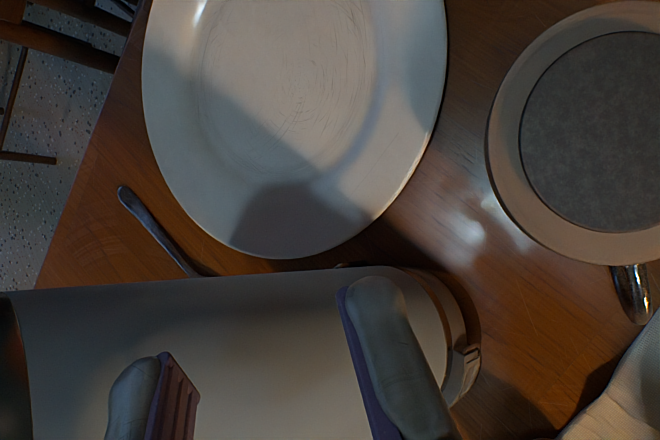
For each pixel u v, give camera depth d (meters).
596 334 0.244
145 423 0.075
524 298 0.258
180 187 0.330
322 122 0.290
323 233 0.285
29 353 0.091
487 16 0.254
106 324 0.107
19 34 0.597
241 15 0.309
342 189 0.280
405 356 0.071
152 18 0.329
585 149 0.180
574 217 0.184
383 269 0.226
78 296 0.113
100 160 0.391
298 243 0.293
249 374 0.124
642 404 0.236
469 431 0.276
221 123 0.322
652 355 0.233
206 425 0.110
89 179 0.398
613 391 0.238
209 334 0.122
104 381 0.097
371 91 0.275
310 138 0.294
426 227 0.278
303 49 0.292
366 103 0.277
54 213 1.546
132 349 0.105
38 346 0.093
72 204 0.410
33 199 1.588
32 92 1.549
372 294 0.081
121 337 0.106
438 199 0.274
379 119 0.268
